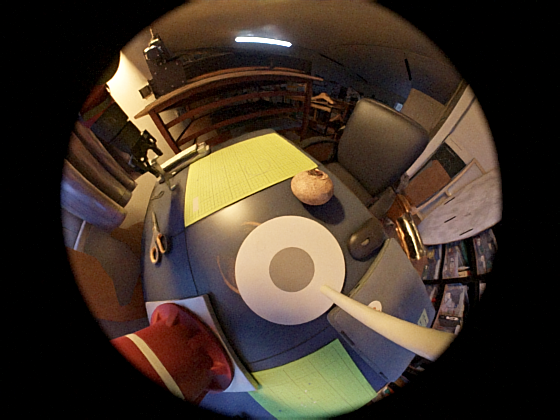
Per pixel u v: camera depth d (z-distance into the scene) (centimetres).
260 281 12.8
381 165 38.1
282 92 49.7
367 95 321.5
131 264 10.8
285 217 18.5
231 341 7.3
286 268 13.9
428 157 55.4
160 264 12.8
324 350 6.3
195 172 28.3
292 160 29.7
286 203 22.1
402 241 54.3
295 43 89.5
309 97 57.6
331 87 321.3
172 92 17.1
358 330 6.7
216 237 17.8
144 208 25.5
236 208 21.4
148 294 7.7
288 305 10.9
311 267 13.9
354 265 14.8
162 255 14.0
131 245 13.4
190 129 59.8
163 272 12.0
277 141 36.7
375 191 46.9
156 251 14.1
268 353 6.6
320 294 11.6
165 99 17.2
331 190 16.7
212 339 5.9
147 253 13.3
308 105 63.6
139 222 20.2
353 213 20.6
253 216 20.5
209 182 25.4
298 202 22.2
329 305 10.5
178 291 10.8
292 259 14.7
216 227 18.9
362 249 14.0
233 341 7.4
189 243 16.6
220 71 26.8
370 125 34.3
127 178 12.4
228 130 88.1
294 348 7.2
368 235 14.4
